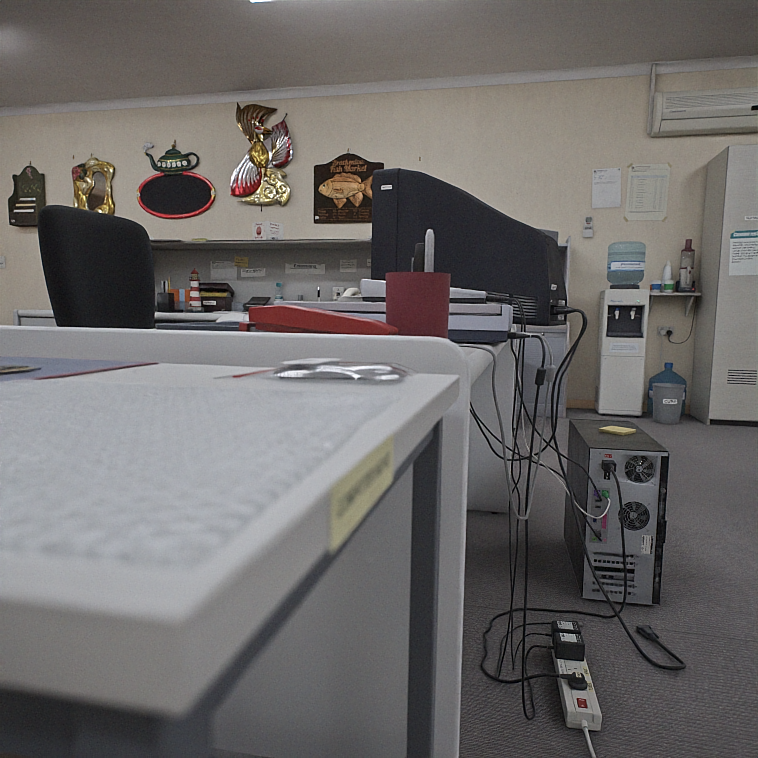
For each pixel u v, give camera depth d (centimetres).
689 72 472.2
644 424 443.3
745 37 428.0
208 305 318.0
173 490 18.9
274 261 319.6
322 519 18.8
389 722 64.0
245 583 13.8
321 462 22.6
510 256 166.6
